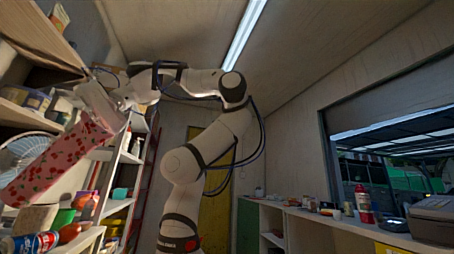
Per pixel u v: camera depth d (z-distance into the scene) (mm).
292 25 1438
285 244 1512
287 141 2583
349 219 1192
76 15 1106
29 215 538
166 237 460
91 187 1592
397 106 1417
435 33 1174
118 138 981
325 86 2020
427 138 5771
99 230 751
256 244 1988
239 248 2418
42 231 514
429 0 1206
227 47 1717
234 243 2554
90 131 509
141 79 666
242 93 572
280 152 2717
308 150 2128
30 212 540
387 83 1482
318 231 1623
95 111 587
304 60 1824
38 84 848
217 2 1292
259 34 1544
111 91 651
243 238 2344
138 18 1464
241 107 576
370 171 7520
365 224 1057
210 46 1718
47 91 951
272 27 1467
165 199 2462
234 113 575
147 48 1794
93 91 578
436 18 1180
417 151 7335
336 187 1846
